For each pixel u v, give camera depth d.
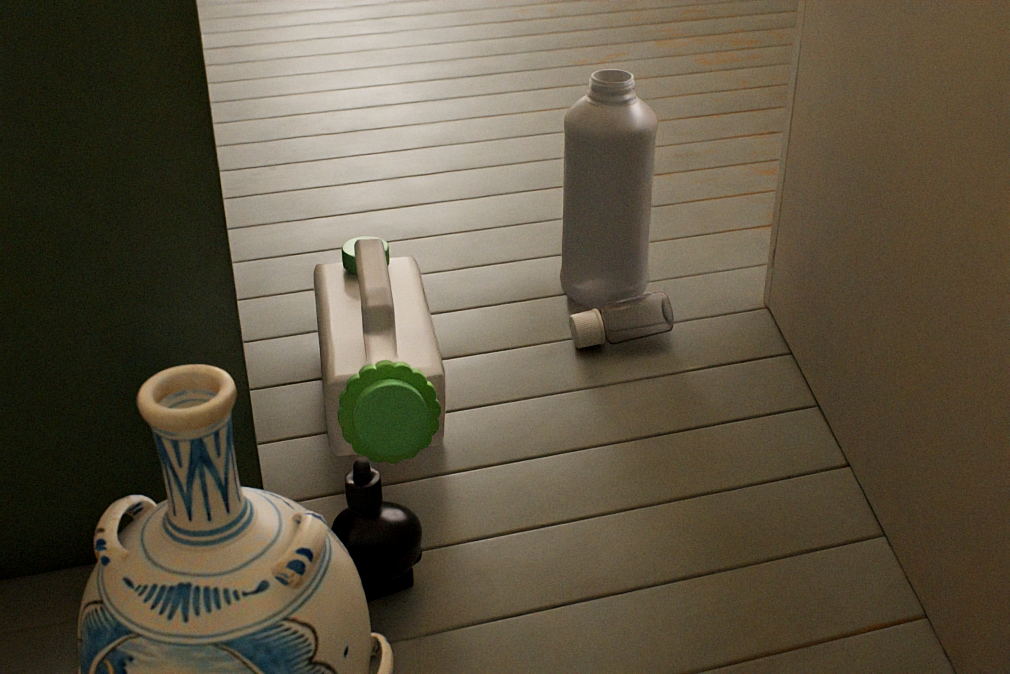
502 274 1.234
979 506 0.721
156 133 0.716
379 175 1.451
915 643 0.791
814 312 1.024
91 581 0.653
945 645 0.778
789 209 1.083
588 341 1.095
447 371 1.076
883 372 0.870
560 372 1.075
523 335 1.130
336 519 0.805
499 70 1.783
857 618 0.811
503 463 0.961
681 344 1.116
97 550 0.638
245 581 0.622
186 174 0.734
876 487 0.893
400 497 0.923
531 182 1.432
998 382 0.691
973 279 0.718
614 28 1.962
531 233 1.315
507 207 1.372
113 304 0.762
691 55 1.842
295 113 1.631
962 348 0.737
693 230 1.321
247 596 0.619
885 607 0.820
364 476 0.778
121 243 0.743
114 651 0.618
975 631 0.733
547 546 0.874
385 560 0.796
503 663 0.777
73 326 0.761
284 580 0.628
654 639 0.795
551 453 0.972
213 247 0.763
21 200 0.712
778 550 0.870
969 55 0.710
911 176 0.805
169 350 0.790
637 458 0.965
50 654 0.782
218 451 0.608
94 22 0.674
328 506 0.914
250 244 1.293
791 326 1.092
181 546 0.626
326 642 0.640
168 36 0.690
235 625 0.613
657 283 1.217
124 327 0.772
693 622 0.808
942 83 0.750
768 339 1.123
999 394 0.690
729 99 1.676
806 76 1.019
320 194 1.404
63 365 0.773
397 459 0.894
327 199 1.392
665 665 0.775
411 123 1.598
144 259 0.753
